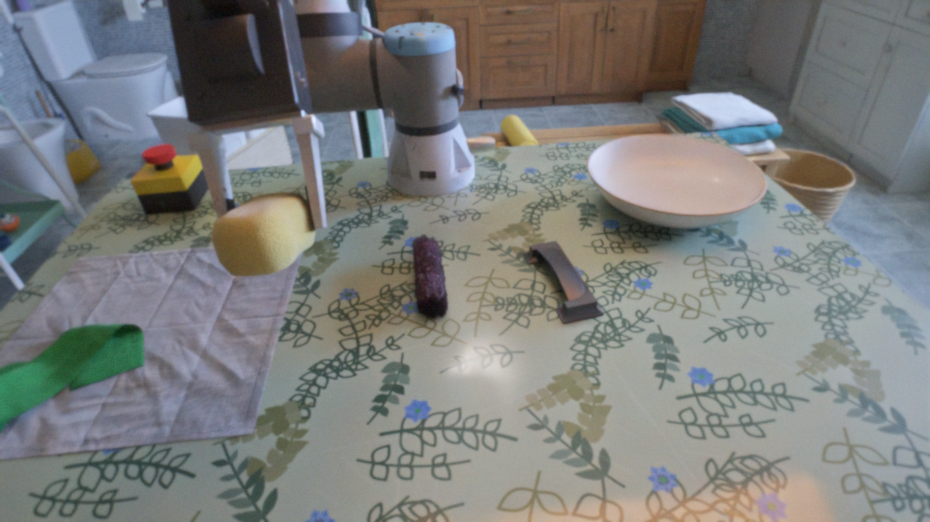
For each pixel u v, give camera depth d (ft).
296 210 1.206
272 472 1.273
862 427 1.321
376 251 2.026
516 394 1.449
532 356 1.562
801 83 9.752
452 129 2.312
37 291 1.882
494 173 2.526
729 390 1.435
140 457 1.313
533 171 2.532
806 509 1.155
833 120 9.029
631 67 10.925
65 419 1.409
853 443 1.284
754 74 12.717
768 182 2.382
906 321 1.626
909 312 1.658
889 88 7.781
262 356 1.587
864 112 8.282
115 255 2.051
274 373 1.535
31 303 1.826
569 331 1.642
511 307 1.742
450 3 9.920
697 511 1.163
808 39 10.696
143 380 1.519
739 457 1.268
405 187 2.365
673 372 1.494
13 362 1.588
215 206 1.205
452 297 1.792
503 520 1.163
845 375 1.461
